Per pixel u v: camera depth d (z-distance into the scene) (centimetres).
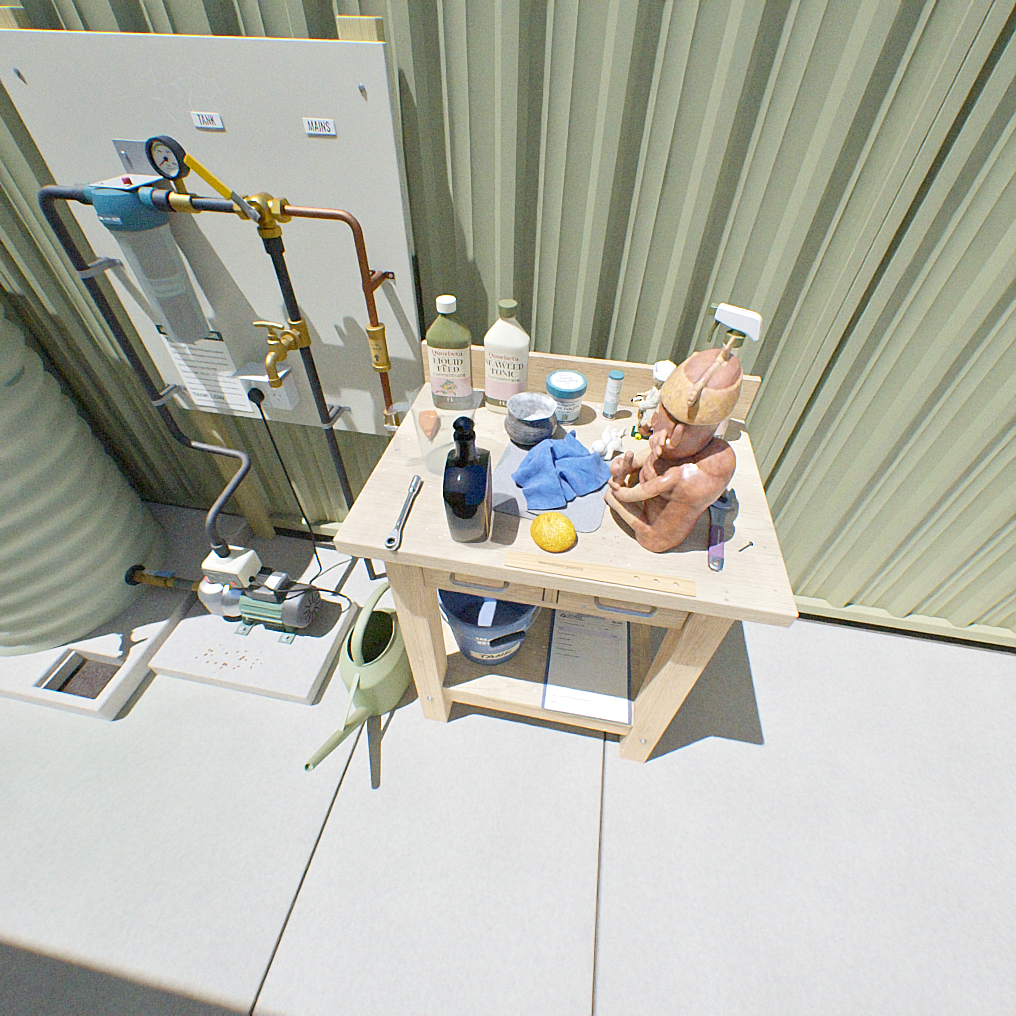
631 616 89.7
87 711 136.9
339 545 81.1
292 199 99.6
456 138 94.7
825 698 149.6
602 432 103.2
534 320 116.7
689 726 142.7
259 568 145.0
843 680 153.9
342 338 120.0
